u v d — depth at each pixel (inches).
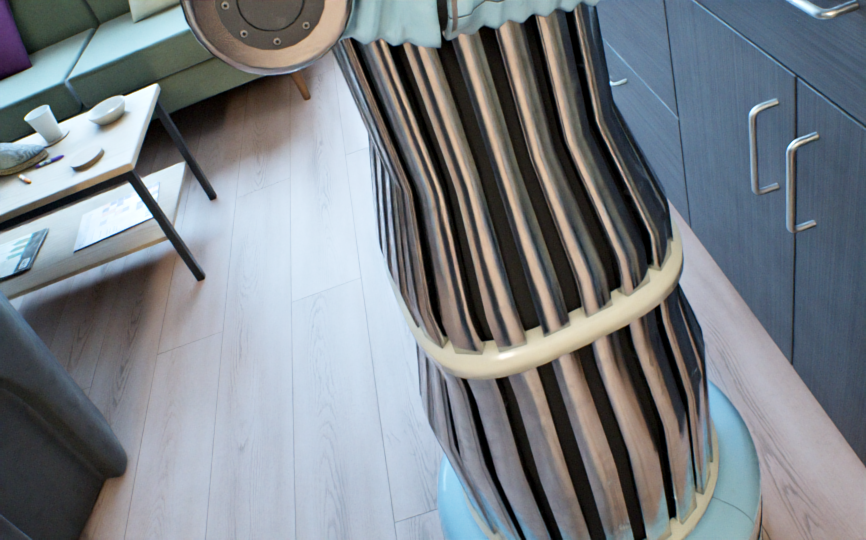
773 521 43.73
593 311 26.05
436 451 55.77
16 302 93.79
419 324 27.54
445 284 24.97
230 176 100.33
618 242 24.92
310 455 59.35
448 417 31.83
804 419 47.97
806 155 35.51
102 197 92.87
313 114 106.45
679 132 53.95
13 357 53.68
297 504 56.10
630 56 59.31
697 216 56.79
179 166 92.13
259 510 56.79
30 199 73.72
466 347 26.39
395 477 55.17
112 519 60.77
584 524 32.26
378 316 69.33
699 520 35.66
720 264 55.20
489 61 21.93
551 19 20.85
